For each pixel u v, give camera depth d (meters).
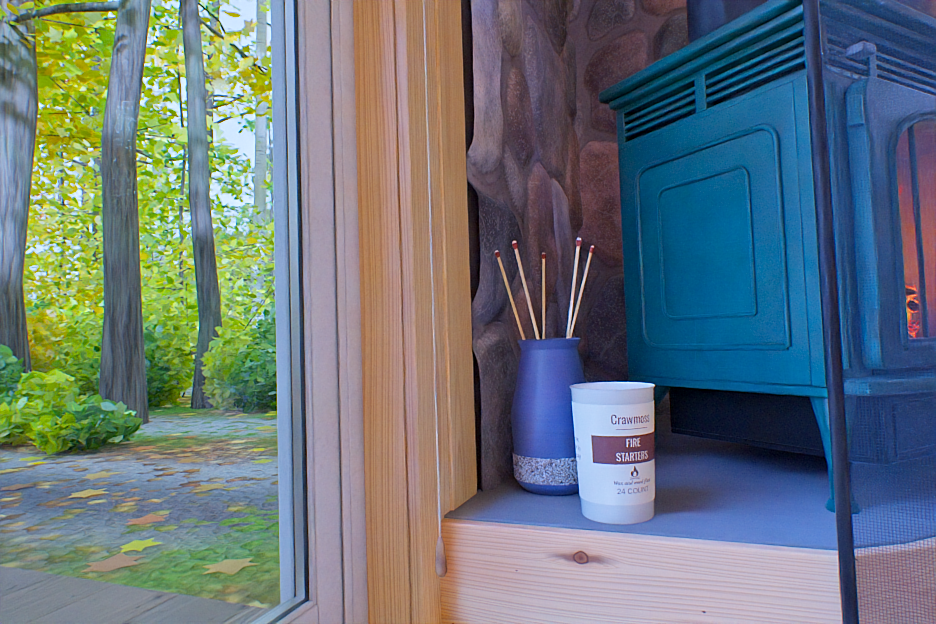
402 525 0.793
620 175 1.175
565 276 1.615
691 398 1.134
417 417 0.796
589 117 1.923
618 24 1.896
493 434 1.036
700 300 1.011
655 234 1.098
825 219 0.664
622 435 0.789
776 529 0.749
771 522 0.777
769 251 0.901
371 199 0.828
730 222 0.960
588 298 1.902
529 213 1.358
